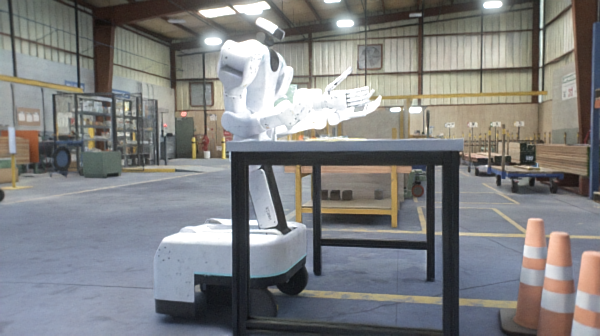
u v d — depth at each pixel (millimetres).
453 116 21175
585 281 1316
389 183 5202
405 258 3055
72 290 2459
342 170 4257
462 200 6020
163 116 22478
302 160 1389
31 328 1970
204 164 16709
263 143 1399
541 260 1870
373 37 21818
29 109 14450
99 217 4881
